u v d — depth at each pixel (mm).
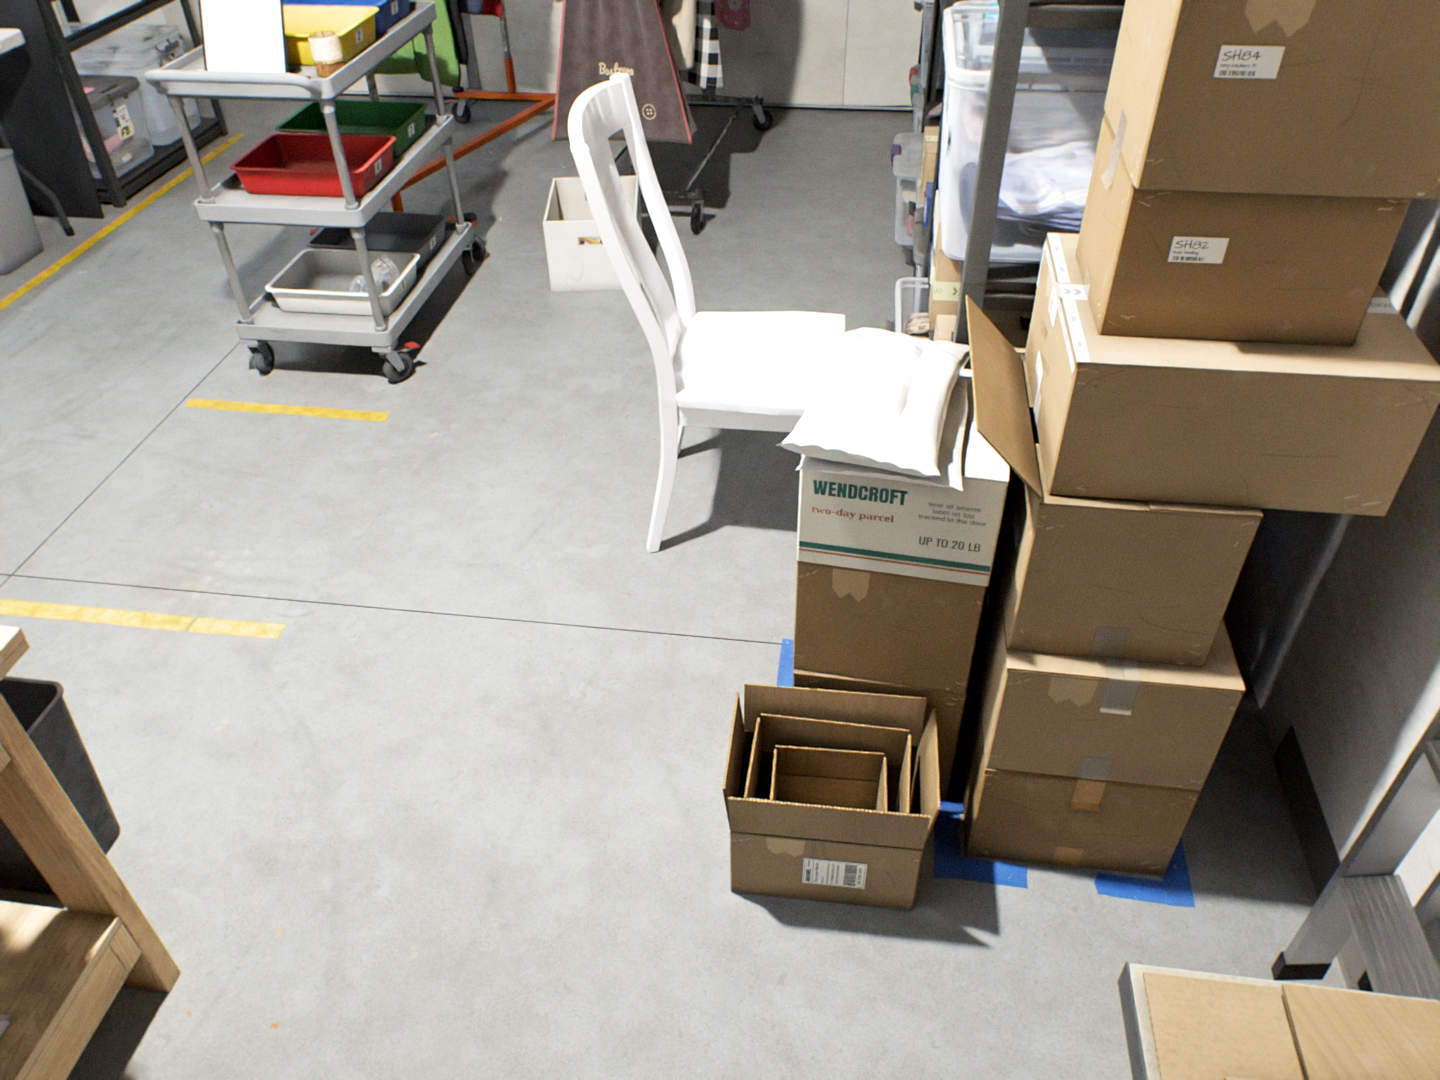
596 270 3805
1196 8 1177
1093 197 1553
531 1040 1760
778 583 2619
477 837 2066
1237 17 1177
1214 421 1439
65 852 1577
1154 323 1443
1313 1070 815
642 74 3757
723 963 1858
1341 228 1331
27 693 1900
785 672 2388
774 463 3009
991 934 1892
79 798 1947
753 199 4478
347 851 2046
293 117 3441
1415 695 1679
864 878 1882
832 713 1965
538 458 3046
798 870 1893
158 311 3781
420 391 3337
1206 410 1430
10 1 4005
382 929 1919
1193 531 1535
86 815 1973
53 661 2452
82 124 4302
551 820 2093
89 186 4356
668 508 2857
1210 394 1414
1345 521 1960
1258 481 1488
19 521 2858
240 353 3540
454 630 2509
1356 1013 848
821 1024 1773
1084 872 1986
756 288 3846
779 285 3861
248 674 2410
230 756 2229
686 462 3019
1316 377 1378
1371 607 1840
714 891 1967
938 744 2010
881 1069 1715
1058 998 1801
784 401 2408
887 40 5094
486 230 4277
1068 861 1985
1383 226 1323
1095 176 1549
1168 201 1338
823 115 5284
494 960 1869
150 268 4054
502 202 4496
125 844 2066
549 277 3941
